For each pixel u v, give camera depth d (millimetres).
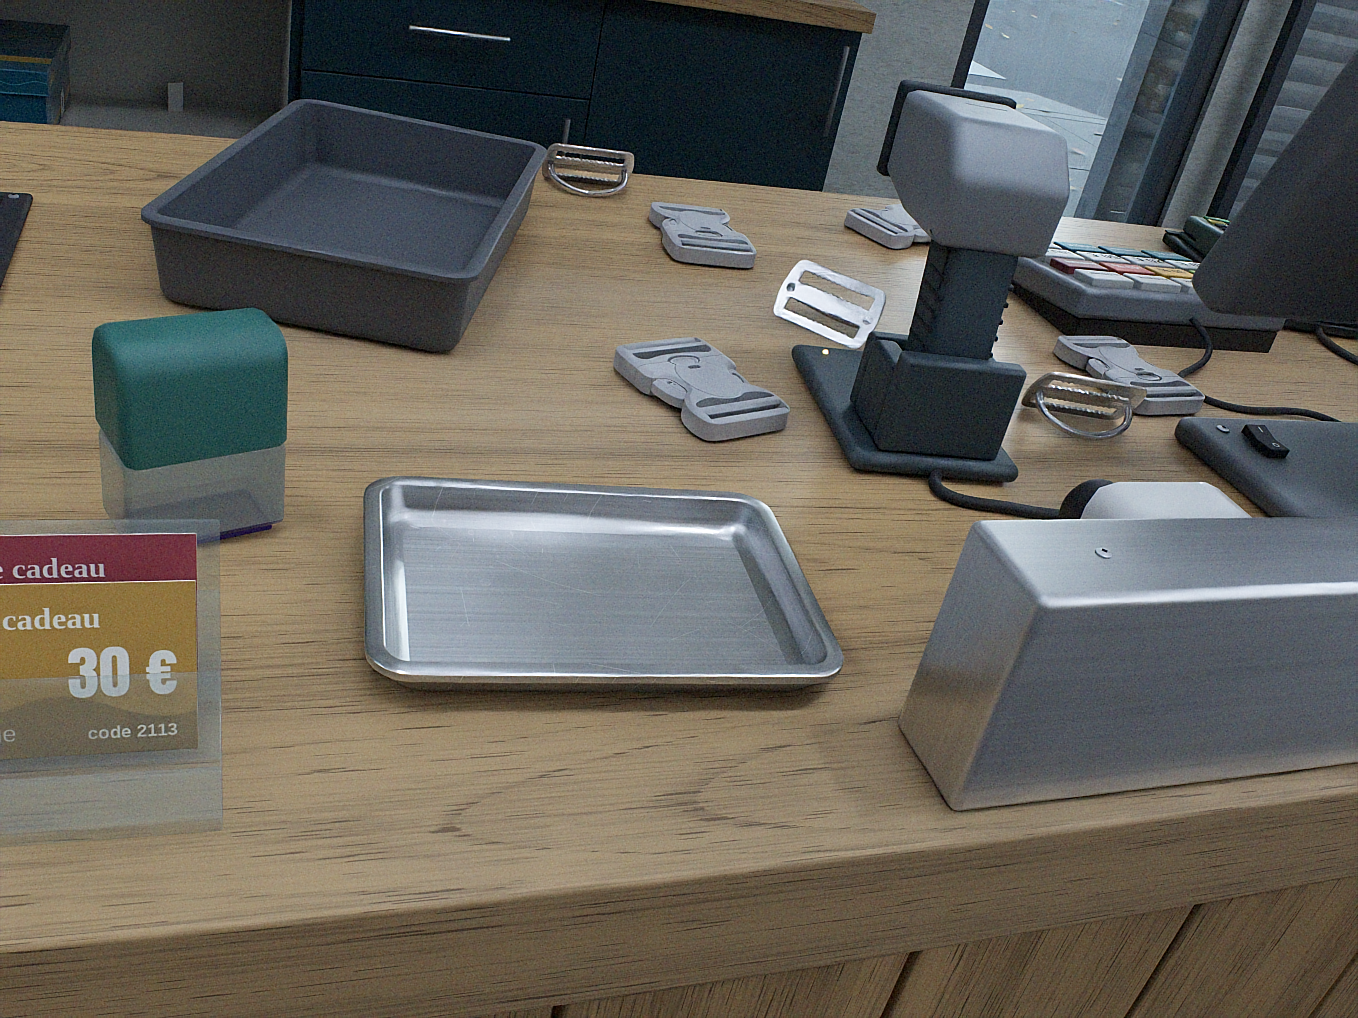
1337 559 443
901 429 624
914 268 934
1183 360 877
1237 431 740
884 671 493
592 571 508
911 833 418
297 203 792
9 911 325
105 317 622
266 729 401
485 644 455
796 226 966
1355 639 445
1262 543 442
